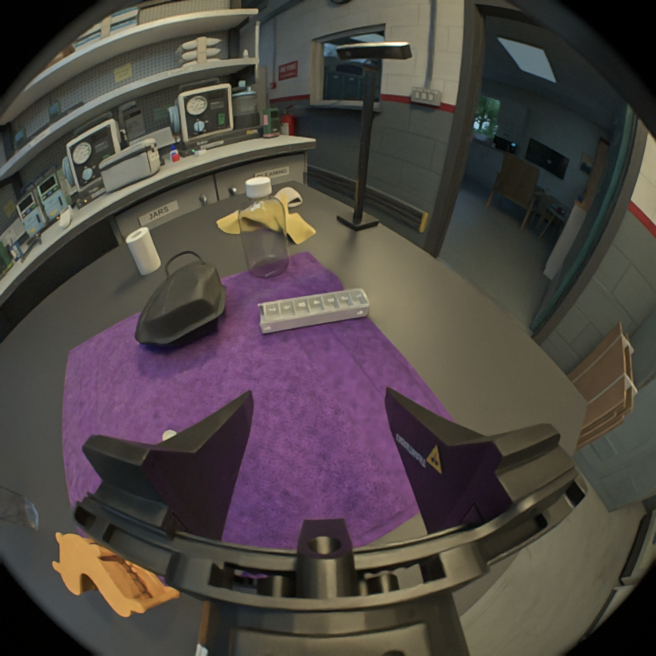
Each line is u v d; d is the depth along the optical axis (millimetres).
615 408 410
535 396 233
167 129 729
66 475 130
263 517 159
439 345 281
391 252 400
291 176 753
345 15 716
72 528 91
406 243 423
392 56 186
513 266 1864
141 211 508
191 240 423
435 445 74
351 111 1450
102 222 798
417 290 341
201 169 524
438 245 1669
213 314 245
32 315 291
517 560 497
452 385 247
